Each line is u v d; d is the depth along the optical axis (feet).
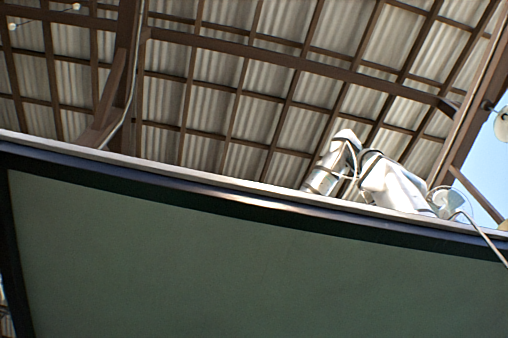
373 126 11.444
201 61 10.628
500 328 2.919
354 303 2.702
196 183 2.171
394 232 2.213
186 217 2.321
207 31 9.971
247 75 10.886
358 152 4.781
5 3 8.978
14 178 2.204
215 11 9.580
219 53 10.442
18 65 10.918
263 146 12.402
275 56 9.518
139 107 11.285
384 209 2.343
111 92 7.303
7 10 8.839
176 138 12.592
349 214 2.255
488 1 8.643
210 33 10.028
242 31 9.746
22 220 2.368
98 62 10.658
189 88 10.736
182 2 9.443
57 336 3.002
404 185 3.216
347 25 9.563
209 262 2.502
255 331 2.866
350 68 10.123
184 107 11.199
